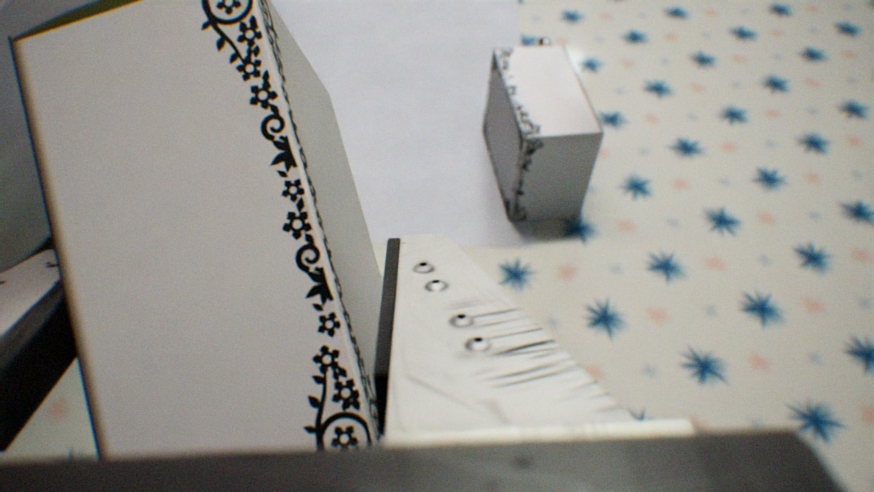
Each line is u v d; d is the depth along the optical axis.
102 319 0.083
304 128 0.095
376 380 0.073
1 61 0.230
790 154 0.350
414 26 0.420
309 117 0.102
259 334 0.082
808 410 0.258
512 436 0.058
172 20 0.088
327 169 0.104
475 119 0.364
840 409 0.259
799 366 0.270
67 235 0.085
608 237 0.312
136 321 0.083
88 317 0.084
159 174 0.085
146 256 0.084
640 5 0.440
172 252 0.084
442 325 0.078
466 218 0.318
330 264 0.084
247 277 0.083
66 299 0.084
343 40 0.409
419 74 0.389
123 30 0.088
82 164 0.086
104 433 0.082
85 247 0.085
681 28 0.423
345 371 0.081
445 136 0.355
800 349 0.275
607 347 0.274
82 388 0.259
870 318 0.285
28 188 0.261
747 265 0.303
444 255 0.094
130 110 0.087
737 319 0.284
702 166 0.343
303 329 0.082
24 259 0.274
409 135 0.355
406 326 0.078
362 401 0.080
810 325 0.283
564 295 0.291
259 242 0.083
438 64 0.395
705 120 0.367
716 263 0.303
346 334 0.082
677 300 0.290
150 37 0.088
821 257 0.306
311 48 0.403
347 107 0.369
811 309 0.288
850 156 0.350
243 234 0.084
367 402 0.081
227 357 0.082
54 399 0.256
